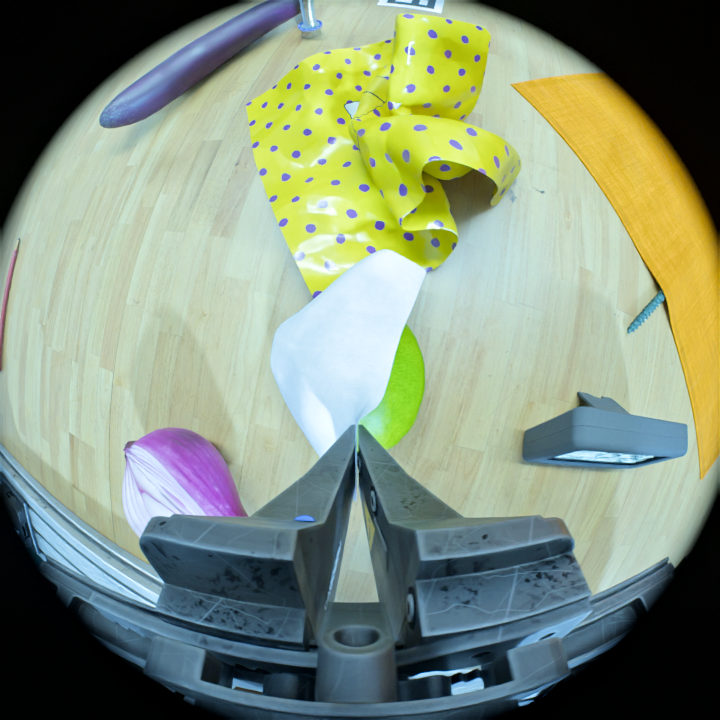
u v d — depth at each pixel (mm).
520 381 182
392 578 66
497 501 184
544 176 176
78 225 200
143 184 194
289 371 151
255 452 193
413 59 113
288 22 183
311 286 174
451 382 185
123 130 196
